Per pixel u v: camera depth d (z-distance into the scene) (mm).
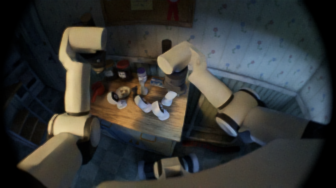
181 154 1139
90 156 192
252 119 207
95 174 914
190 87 816
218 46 538
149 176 835
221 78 683
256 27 388
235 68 603
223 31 468
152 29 558
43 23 581
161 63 331
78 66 218
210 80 294
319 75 315
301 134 92
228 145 1180
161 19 497
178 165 505
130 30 585
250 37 438
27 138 781
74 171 132
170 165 517
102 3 452
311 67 354
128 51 709
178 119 568
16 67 992
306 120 98
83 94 235
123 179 925
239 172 53
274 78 544
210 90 296
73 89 216
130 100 647
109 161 1041
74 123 201
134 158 1094
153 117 574
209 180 54
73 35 202
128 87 697
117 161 1053
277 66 480
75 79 217
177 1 409
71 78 212
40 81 1653
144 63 749
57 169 93
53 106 1489
